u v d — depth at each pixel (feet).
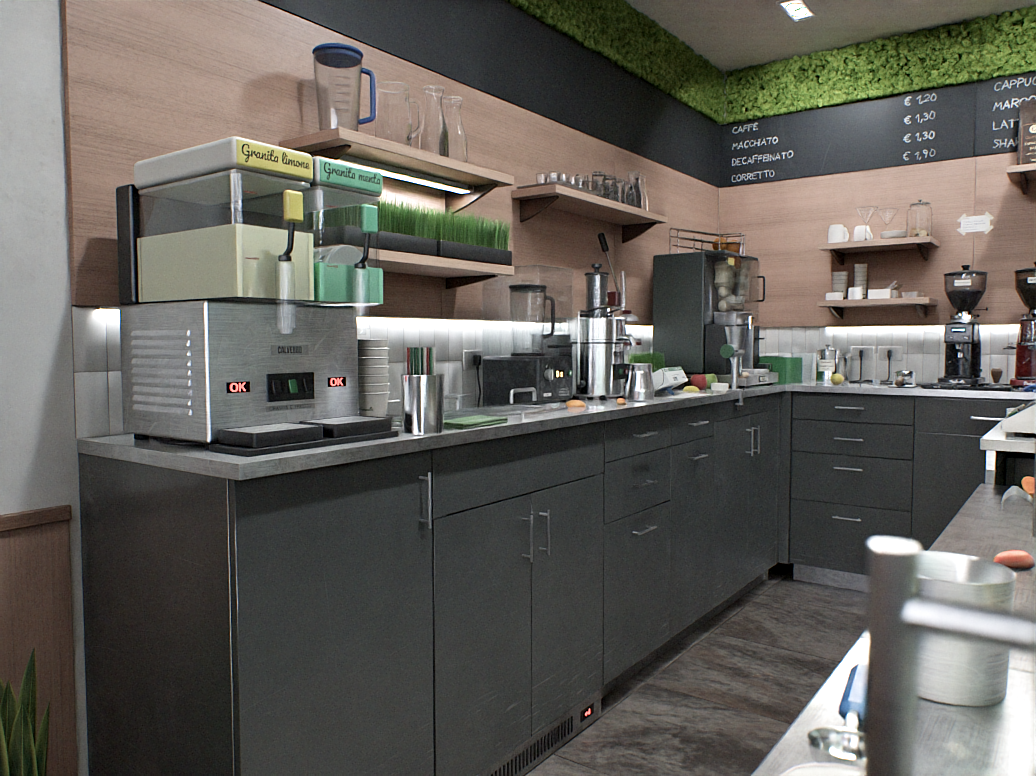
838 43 13.680
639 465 8.827
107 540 5.586
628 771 7.279
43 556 5.637
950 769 1.907
